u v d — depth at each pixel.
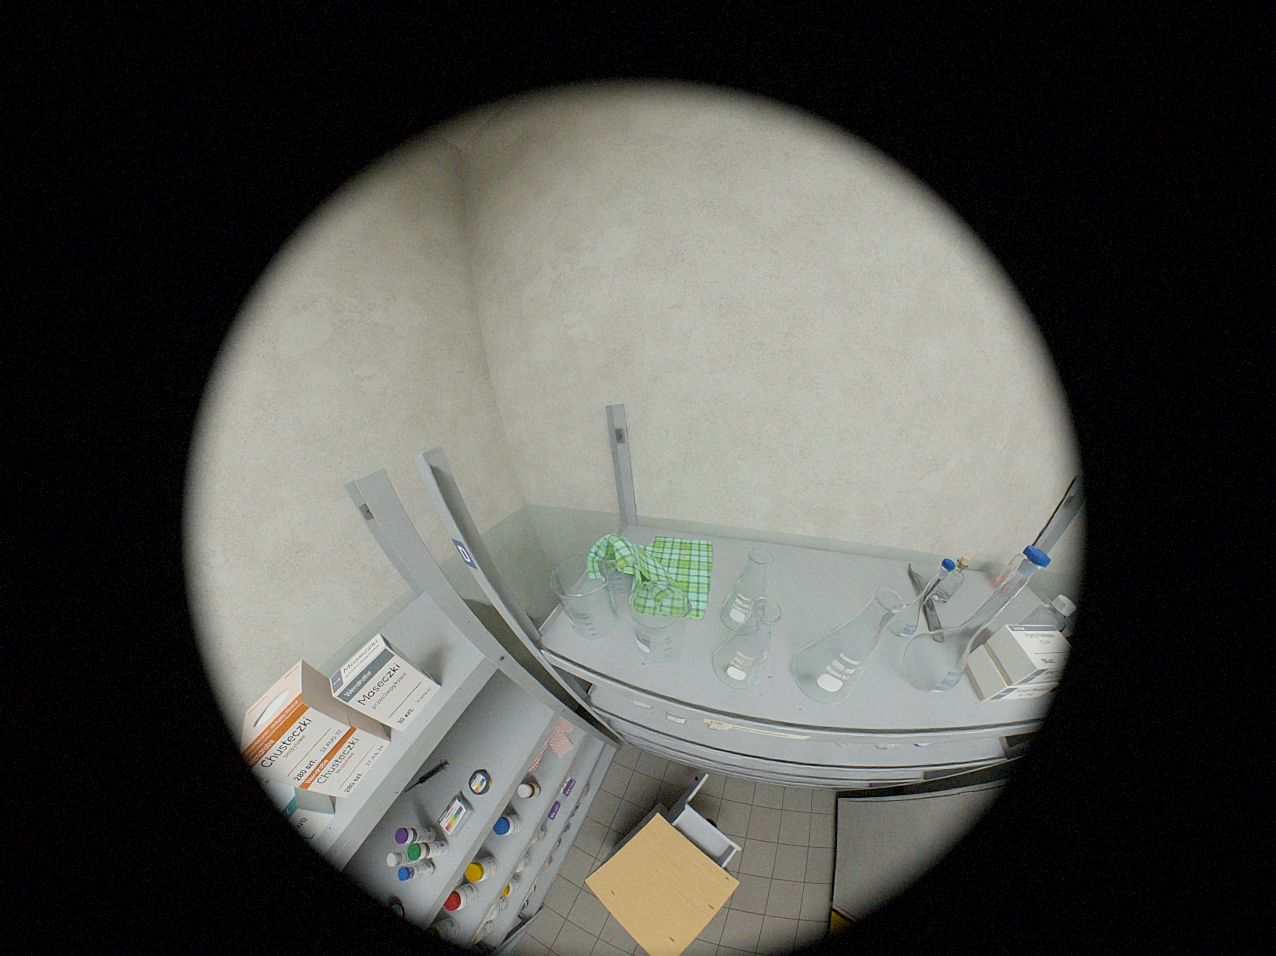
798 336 0.289
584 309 0.396
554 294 0.389
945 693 0.138
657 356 0.414
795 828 0.558
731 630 0.347
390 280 0.221
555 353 0.481
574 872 0.500
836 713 0.193
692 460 0.518
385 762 0.145
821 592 0.374
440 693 0.261
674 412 0.471
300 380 0.153
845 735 0.157
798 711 0.213
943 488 0.272
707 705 0.250
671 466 0.547
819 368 0.304
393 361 0.316
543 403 0.577
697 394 0.431
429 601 0.451
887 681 0.197
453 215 0.240
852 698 0.201
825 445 0.374
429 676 0.264
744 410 0.411
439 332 0.390
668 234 0.252
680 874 0.338
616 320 0.393
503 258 0.348
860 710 0.183
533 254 0.332
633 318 0.380
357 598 0.322
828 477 0.403
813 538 0.489
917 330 0.171
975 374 0.138
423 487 0.472
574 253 0.317
